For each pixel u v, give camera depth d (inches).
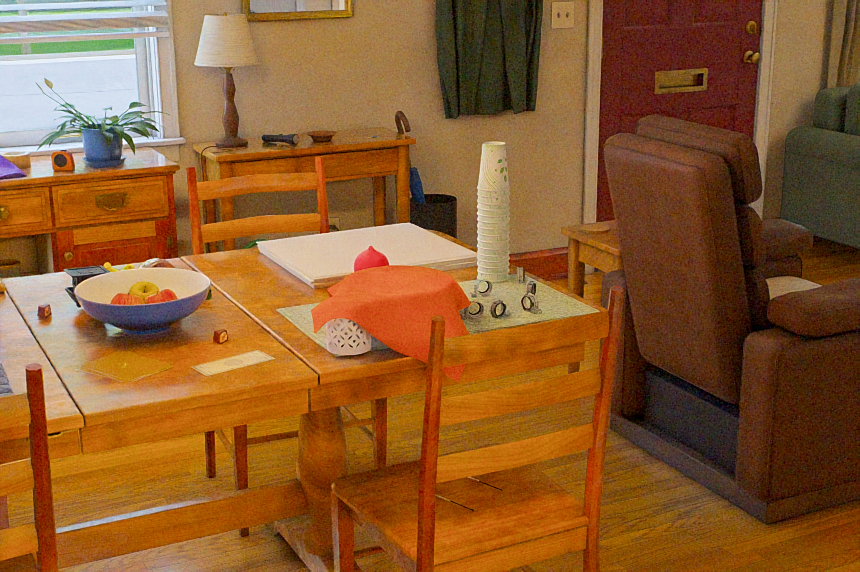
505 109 214.71
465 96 208.74
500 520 98.67
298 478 120.34
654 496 142.50
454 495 102.99
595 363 185.13
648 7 224.27
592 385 94.64
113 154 172.20
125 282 111.25
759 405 131.53
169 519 114.88
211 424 96.00
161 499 142.39
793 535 133.34
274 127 197.81
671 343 144.15
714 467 143.40
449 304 103.51
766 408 130.70
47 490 80.00
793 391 130.36
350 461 152.11
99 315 102.72
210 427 96.02
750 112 240.70
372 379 101.44
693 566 127.08
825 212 234.65
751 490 134.70
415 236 133.74
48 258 174.83
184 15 186.98
